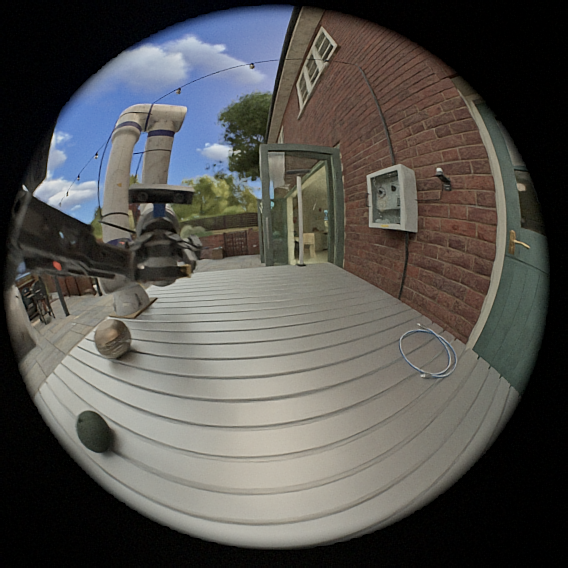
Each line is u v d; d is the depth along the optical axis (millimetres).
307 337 382
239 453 117
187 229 6758
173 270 140
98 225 10975
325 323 434
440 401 108
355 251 1338
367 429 134
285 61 873
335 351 321
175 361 286
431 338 274
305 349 340
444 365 176
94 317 1554
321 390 237
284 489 64
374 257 1077
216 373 271
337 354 311
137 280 129
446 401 100
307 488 60
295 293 663
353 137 917
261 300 605
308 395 220
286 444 134
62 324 943
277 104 2384
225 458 110
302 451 122
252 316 494
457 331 371
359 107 648
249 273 976
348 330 390
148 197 180
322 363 292
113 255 72
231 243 7057
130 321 418
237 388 239
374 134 680
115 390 149
